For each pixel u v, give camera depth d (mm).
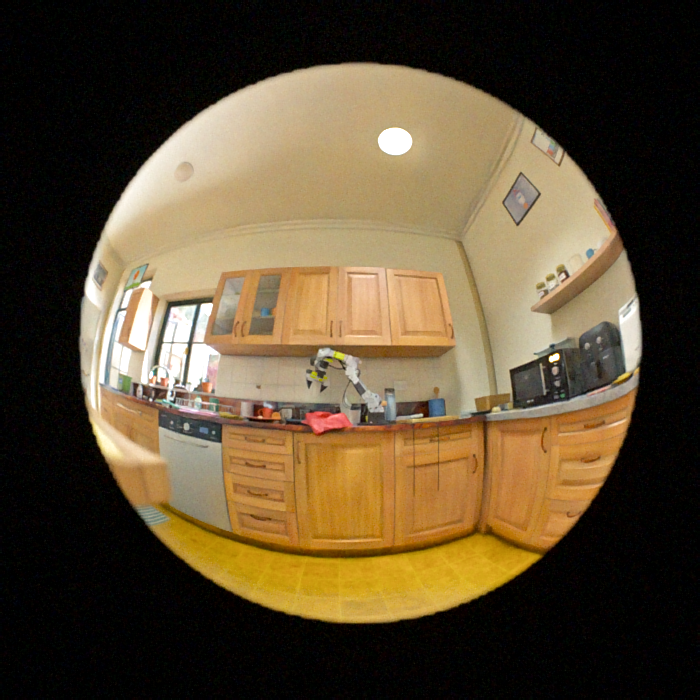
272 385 1742
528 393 1039
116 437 88
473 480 1058
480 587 304
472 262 2295
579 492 336
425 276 1824
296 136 1259
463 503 1011
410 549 928
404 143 1336
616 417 281
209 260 2133
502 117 721
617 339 472
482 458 1125
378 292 1735
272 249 2216
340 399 1752
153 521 435
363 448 1108
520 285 1529
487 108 692
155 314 1859
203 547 567
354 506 985
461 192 1855
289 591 440
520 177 1144
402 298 1729
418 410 1754
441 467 1089
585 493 285
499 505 879
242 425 1065
